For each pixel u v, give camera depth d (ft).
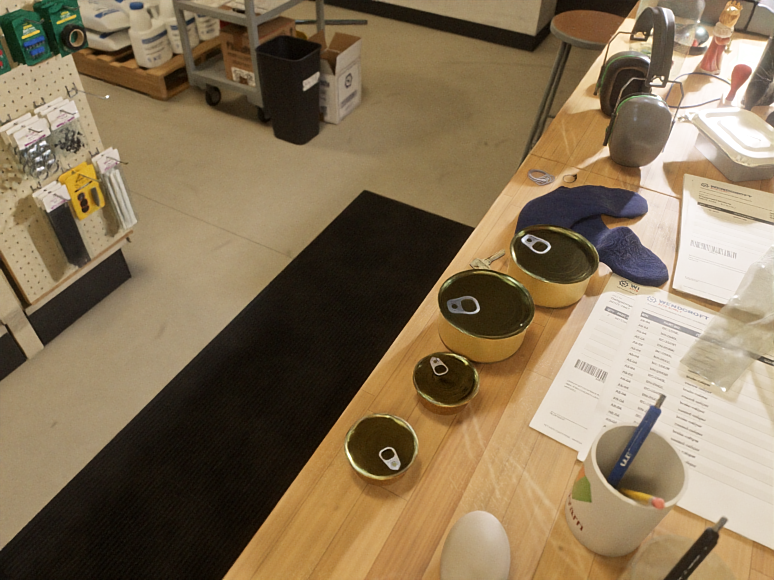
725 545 1.690
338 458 1.862
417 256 7.251
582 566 1.641
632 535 1.544
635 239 2.551
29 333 5.890
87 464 5.190
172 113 9.659
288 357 6.086
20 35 4.417
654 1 4.966
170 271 6.989
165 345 6.188
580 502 1.612
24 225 5.318
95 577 4.499
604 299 2.393
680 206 2.867
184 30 8.853
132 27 9.387
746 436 1.946
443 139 9.278
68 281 6.107
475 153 9.011
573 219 2.674
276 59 8.108
